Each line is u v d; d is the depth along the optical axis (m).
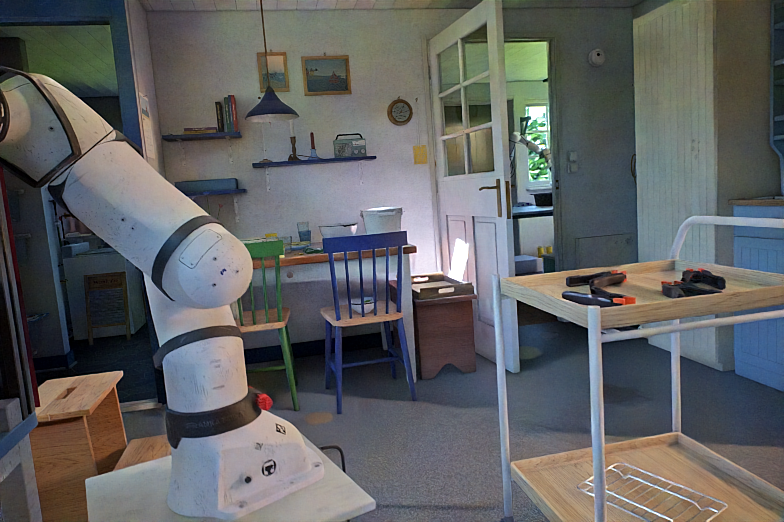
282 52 3.484
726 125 2.728
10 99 0.618
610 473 1.524
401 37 3.646
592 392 1.072
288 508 0.759
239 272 0.695
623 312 1.085
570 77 3.920
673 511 1.334
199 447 0.756
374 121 3.664
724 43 2.681
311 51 3.537
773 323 2.574
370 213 2.936
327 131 3.607
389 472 2.103
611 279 1.443
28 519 0.828
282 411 2.785
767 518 1.281
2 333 0.802
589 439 2.246
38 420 1.557
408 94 3.693
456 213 3.549
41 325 3.802
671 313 1.108
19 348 0.831
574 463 1.592
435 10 3.675
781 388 2.576
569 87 3.926
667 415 2.413
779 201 2.460
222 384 0.763
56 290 3.813
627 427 2.327
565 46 3.889
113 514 0.776
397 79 3.668
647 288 1.379
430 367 3.096
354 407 2.767
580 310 1.113
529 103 6.743
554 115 3.946
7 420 0.778
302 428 2.562
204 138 3.382
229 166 3.502
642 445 1.644
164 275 0.687
